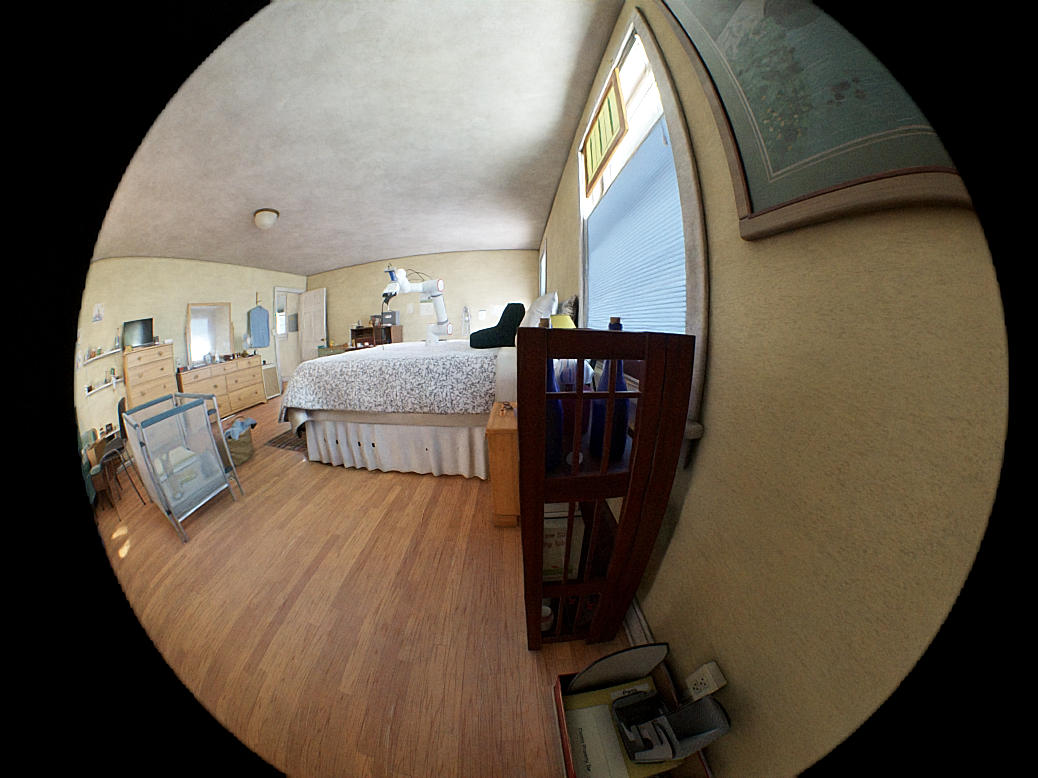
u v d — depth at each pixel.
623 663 0.348
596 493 0.428
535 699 0.380
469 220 2.983
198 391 1.397
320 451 1.523
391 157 1.353
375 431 1.533
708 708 0.133
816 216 0.152
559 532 0.464
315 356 4.276
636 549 0.471
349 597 0.619
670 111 0.353
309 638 0.367
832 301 0.174
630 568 0.485
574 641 0.593
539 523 0.429
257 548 0.612
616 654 0.303
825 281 0.178
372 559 0.852
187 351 1.294
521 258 4.516
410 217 2.614
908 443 0.073
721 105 0.207
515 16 0.338
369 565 0.814
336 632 0.448
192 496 0.463
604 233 1.069
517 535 1.152
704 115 0.279
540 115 1.118
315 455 1.537
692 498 0.476
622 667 0.357
